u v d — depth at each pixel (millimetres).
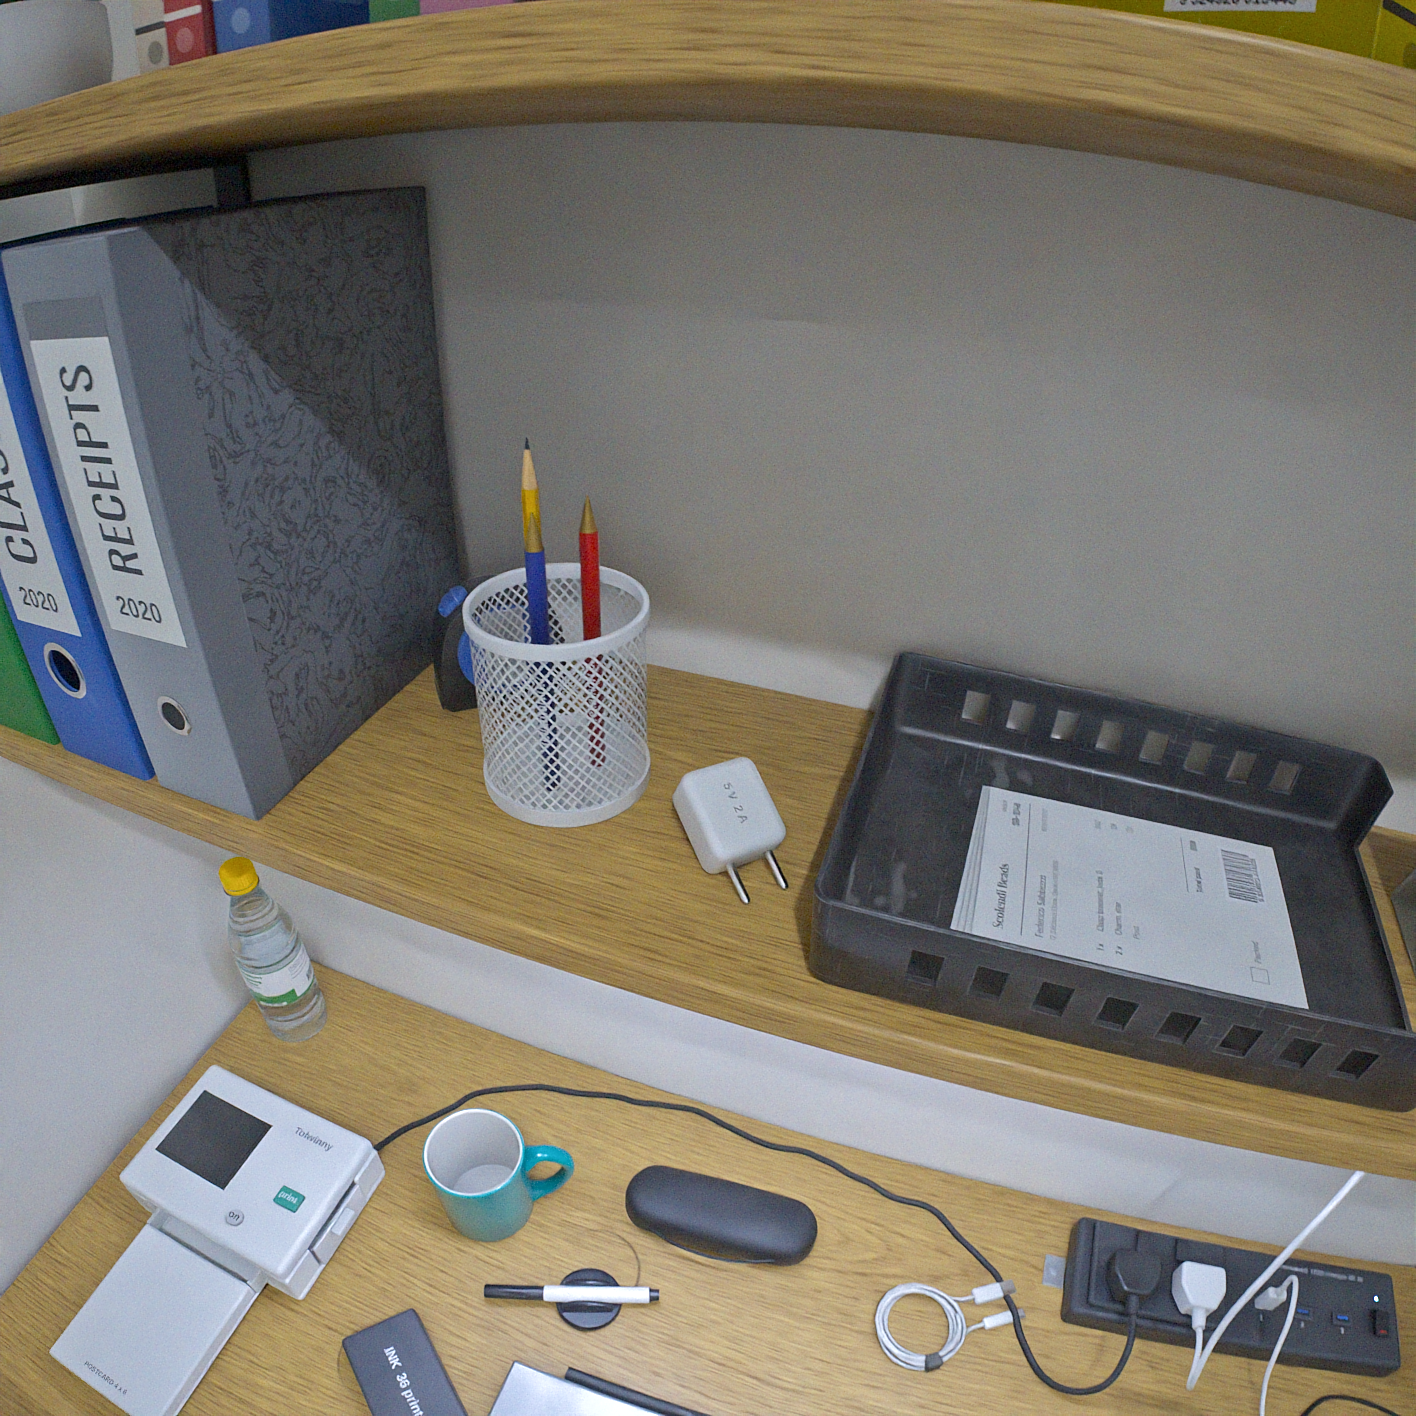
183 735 395
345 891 402
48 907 622
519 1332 613
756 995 341
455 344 469
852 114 252
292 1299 618
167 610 350
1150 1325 580
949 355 387
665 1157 747
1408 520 344
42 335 290
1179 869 388
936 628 467
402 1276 644
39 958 618
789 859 404
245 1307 591
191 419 319
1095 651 441
